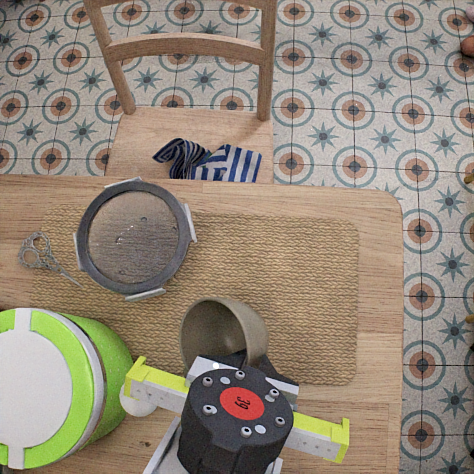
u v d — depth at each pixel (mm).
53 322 458
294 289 620
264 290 622
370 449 569
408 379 1295
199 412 243
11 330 457
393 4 1597
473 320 1279
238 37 1589
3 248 657
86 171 1496
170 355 608
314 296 617
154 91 1553
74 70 1593
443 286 1352
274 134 1493
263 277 626
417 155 1453
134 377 372
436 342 1315
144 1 1651
